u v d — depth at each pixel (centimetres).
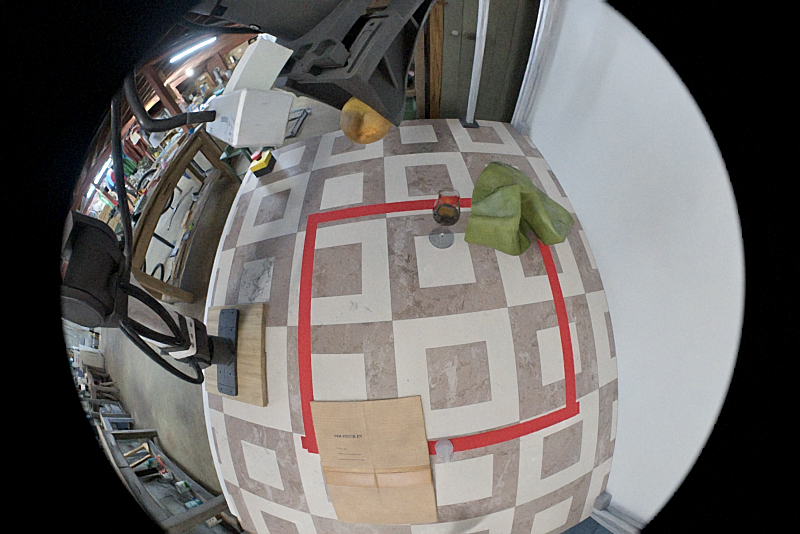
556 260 39.0
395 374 34.4
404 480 26.9
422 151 52.1
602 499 14.5
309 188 50.5
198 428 88.7
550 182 46.7
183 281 135.6
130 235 6.6
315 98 11.9
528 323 35.3
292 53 5.5
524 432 28.4
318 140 59.0
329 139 58.3
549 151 46.6
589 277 37.0
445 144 52.9
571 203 43.7
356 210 46.2
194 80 217.3
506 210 37.4
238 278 43.1
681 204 10.6
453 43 72.4
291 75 7.2
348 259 42.2
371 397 33.2
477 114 127.1
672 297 15.2
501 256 40.2
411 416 31.3
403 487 26.3
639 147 16.2
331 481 26.9
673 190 11.6
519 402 30.6
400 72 9.7
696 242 8.7
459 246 41.5
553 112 37.6
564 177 43.8
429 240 42.3
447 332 36.2
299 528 21.4
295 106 227.4
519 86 95.6
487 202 40.4
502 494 23.9
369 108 12.1
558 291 36.7
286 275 42.1
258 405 31.4
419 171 49.3
